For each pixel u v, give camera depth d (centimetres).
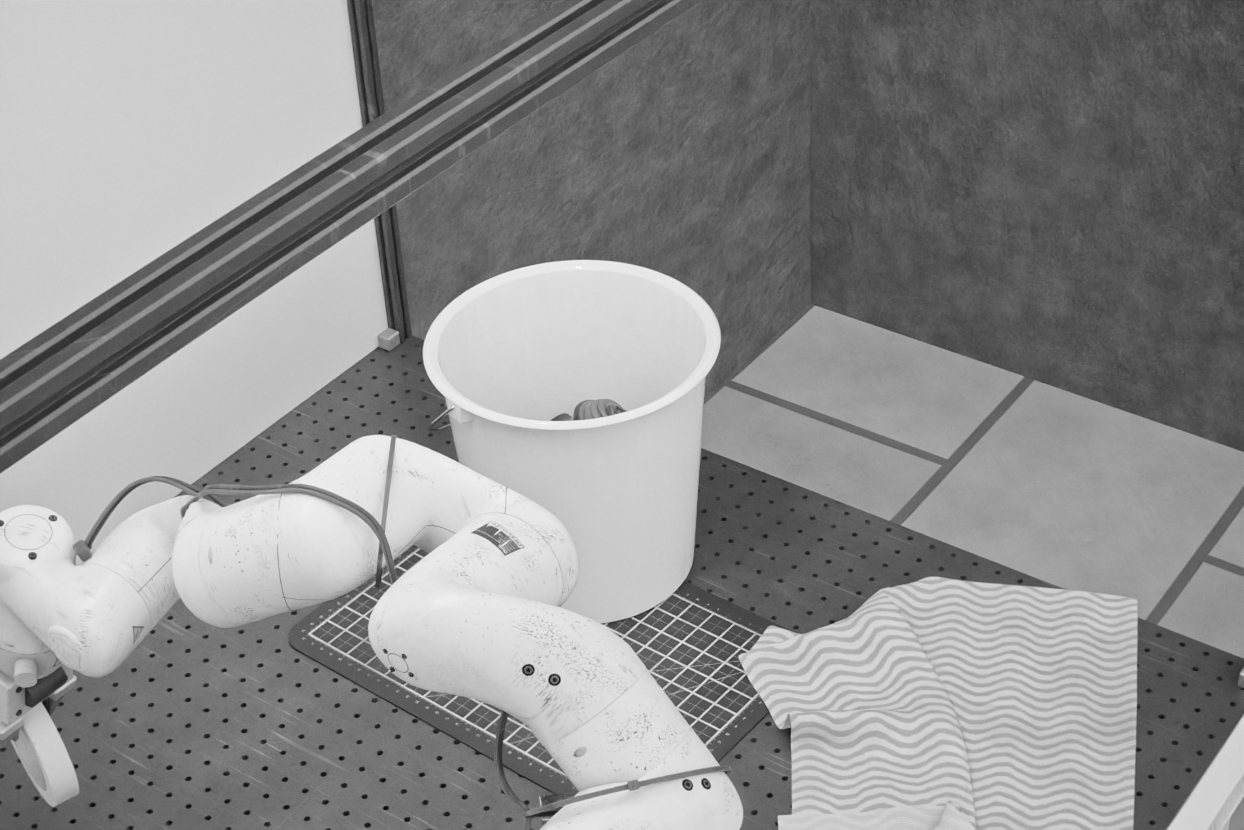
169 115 212.1
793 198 379.9
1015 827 186.3
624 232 337.3
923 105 359.5
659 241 346.8
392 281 247.6
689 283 359.0
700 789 138.6
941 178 365.1
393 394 244.4
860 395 374.1
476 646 137.1
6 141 195.6
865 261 384.8
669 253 350.6
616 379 220.2
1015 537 340.9
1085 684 200.4
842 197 380.4
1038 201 355.3
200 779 196.2
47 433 60.1
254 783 195.5
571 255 326.9
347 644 210.1
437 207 295.5
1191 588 328.7
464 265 305.0
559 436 195.0
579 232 326.7
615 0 77.0
